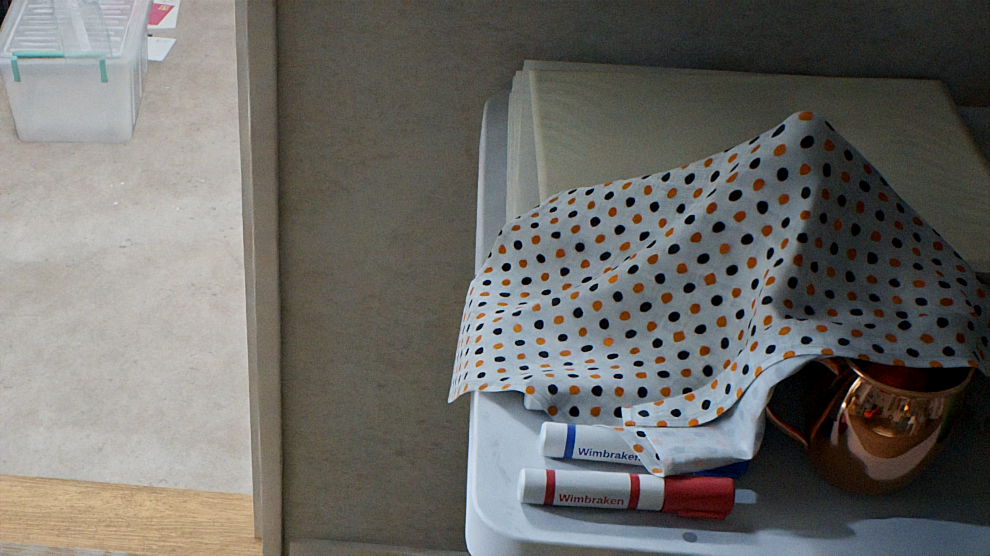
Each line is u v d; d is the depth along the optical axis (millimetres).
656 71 1141
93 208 2432
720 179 859
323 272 1414
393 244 1374
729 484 791
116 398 2042
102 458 1944
